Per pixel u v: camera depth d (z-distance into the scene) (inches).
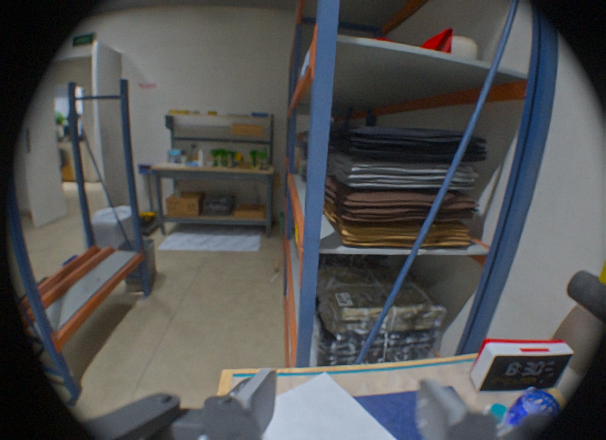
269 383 4.27
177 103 122.32
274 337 65.15
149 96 119.51
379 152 21.16
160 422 2.64
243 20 114.15
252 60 120.42
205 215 123.26
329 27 16.10
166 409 2.78
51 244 99.14
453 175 21.18
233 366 55.62
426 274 40.35
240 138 131.23
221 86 122.47
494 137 27.18
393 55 20.22
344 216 22.66
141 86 117.38
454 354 29.63
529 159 20.80
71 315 44.27
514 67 23.80
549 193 20.73
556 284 19.71
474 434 2.17
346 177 22.60
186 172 111.76
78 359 50.38
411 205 22.66
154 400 2.93
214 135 129.27
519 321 23.20
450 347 33.41
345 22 54.91
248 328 67.41
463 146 20.47
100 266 62.05
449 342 33.71
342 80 32.07
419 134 21.48
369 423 15.42
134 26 108.17
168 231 123.99
